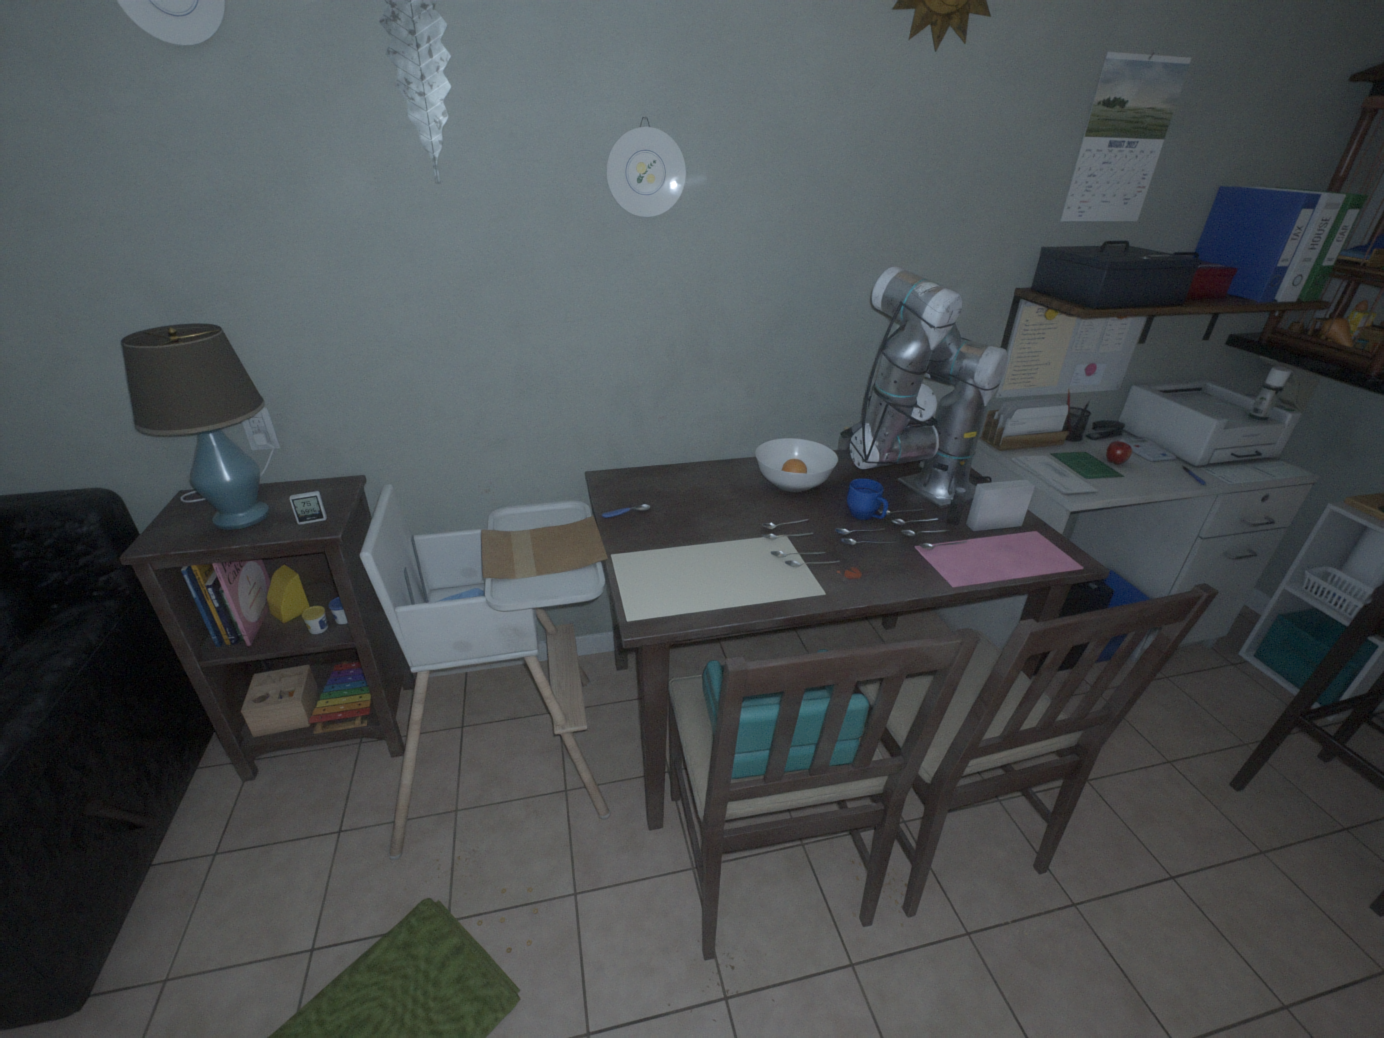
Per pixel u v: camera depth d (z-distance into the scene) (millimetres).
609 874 1671
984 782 1440
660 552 1610
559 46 1460
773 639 2459
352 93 1417
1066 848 1753
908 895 1566
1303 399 2386
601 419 1934
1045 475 1994
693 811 1831
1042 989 1459
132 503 1744
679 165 1625
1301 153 2022
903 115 1700
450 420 1832
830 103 1646
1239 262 1965
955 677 1113
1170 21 1733
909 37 1608
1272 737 1800
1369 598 2166
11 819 1208
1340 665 1636
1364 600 2126
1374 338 2061
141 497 1742
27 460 1632
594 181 1613
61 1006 1292
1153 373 2329
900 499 1869
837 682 1066
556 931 1549
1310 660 2190
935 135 1744
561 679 1829
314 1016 1367
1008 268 1991
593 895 1624
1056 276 1903
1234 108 1897
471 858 1700
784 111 1632
